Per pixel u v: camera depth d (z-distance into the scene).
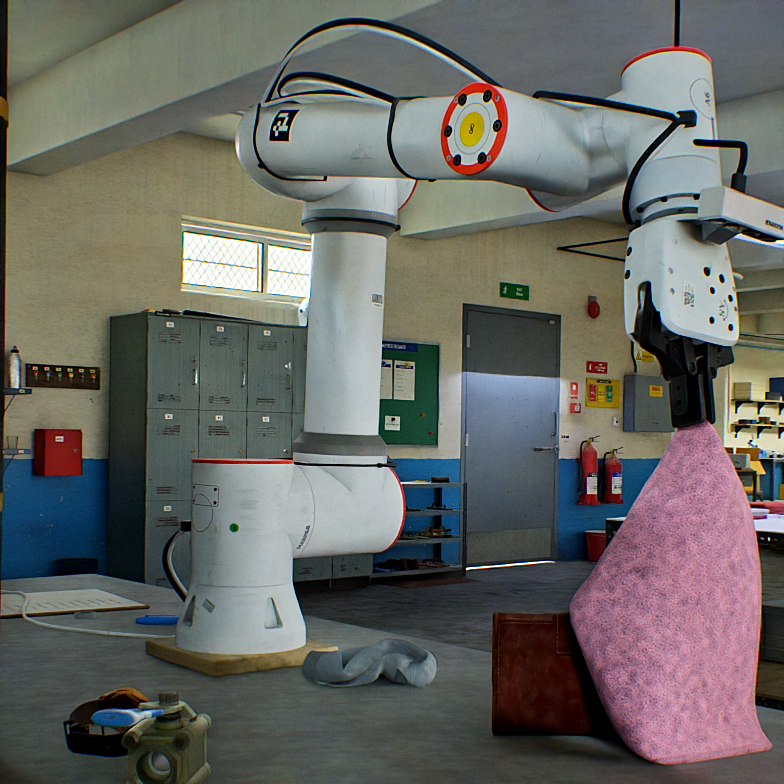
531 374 10.113
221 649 1.299
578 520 10.557
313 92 1.209
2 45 1.143
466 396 9.597
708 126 1.023
